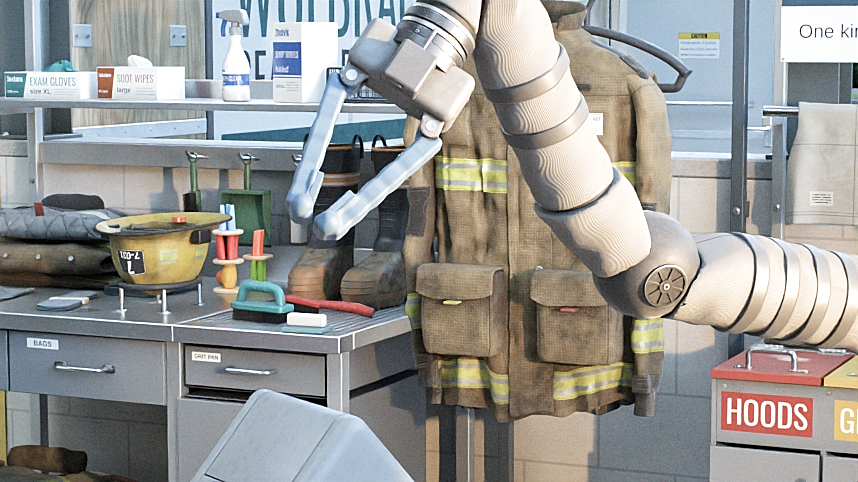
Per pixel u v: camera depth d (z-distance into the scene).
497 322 4.099
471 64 4.110
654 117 3.950
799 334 1.764
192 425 4.344
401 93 1.516
